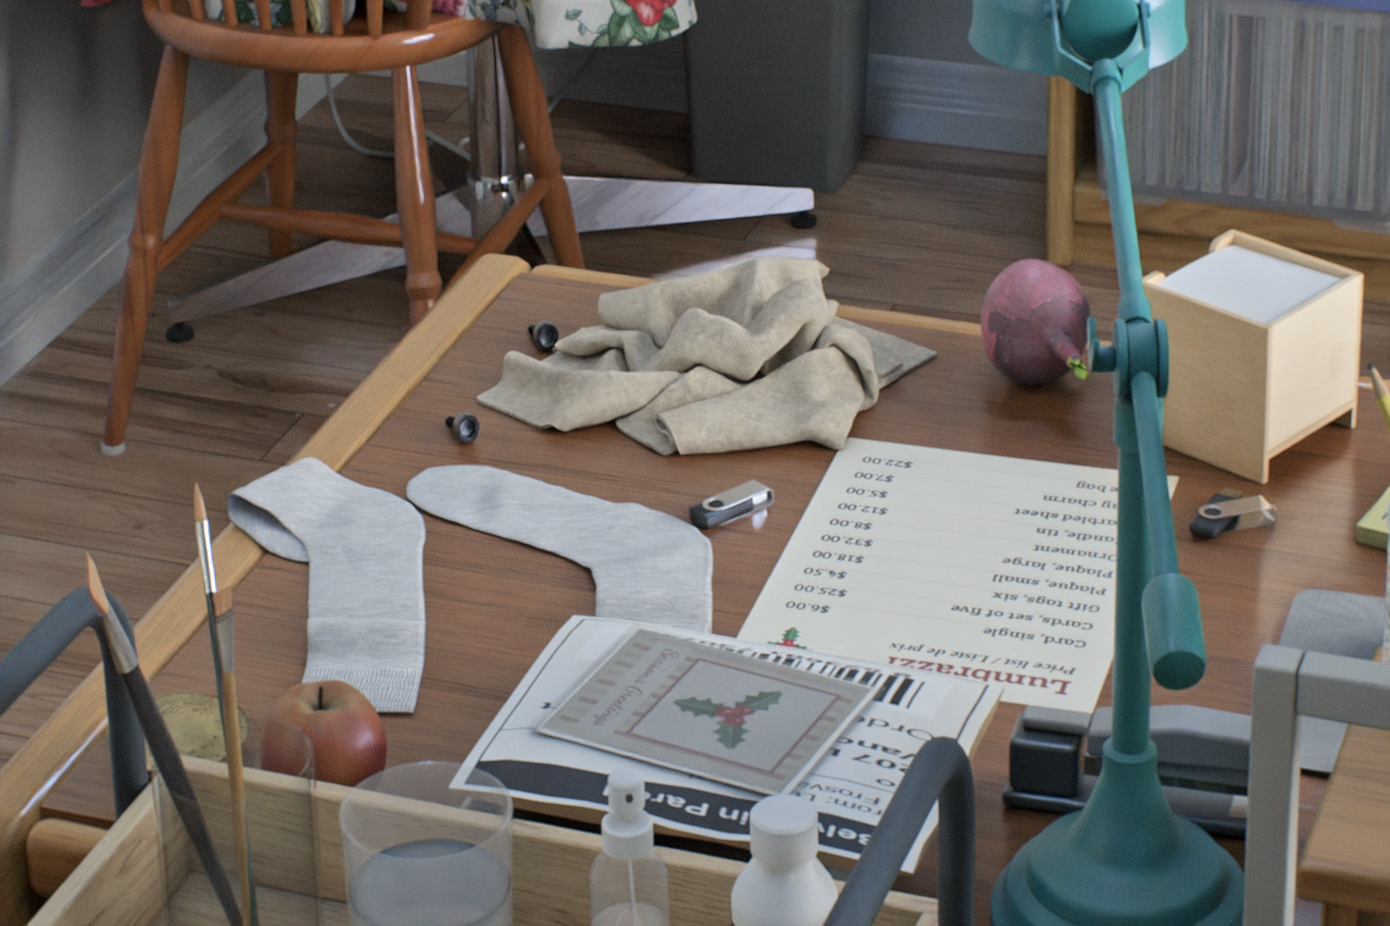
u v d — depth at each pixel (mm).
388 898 1760
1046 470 2351
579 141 4928
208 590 1847
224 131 4826
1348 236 4383
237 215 4260
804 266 2526
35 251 4410
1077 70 1937
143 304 4130
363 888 1772
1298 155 4376
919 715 1948
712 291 2518
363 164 4883
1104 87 1923
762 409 2405
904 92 4882
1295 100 4325
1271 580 2220
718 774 1897
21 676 1773
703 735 1929
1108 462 2359
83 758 2086
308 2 3939
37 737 2107
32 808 2047
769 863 1711
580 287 2615
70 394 4313
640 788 1745
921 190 4751
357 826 1891
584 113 5013
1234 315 2306
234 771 1764
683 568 2248
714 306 2518
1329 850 1783
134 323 4133
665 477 2360
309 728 1980
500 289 2621
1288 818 1681
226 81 4841
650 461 2380
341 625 2170
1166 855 1875
